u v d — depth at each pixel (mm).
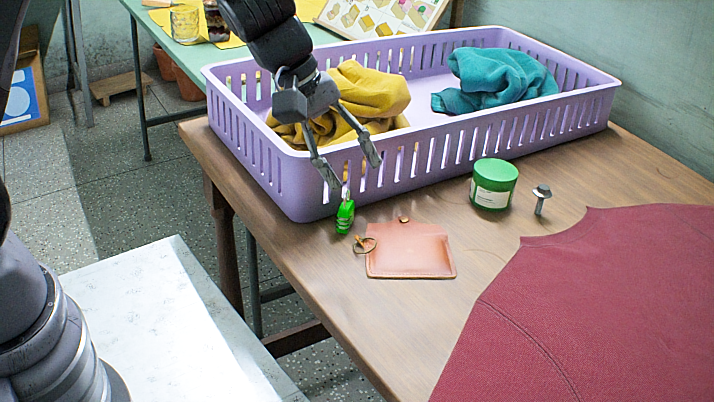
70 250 1847
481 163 796
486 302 628
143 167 2338
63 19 2794
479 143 848
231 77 937
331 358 1561
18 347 402
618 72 1067
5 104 350
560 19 1154
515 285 655
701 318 610
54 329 436
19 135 2538
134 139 2542
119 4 2951
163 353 689
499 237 740
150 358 679
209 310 763
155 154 2434
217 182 829
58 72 2939
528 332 591
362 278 659
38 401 418
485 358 558
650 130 1038
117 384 585
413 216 769
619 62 1057
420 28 1315
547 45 1143
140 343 698
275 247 696
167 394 635
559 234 748
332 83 550
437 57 1171
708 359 551
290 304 1730
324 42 1481
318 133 865
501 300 632
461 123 802
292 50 515
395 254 687
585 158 947
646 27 973
